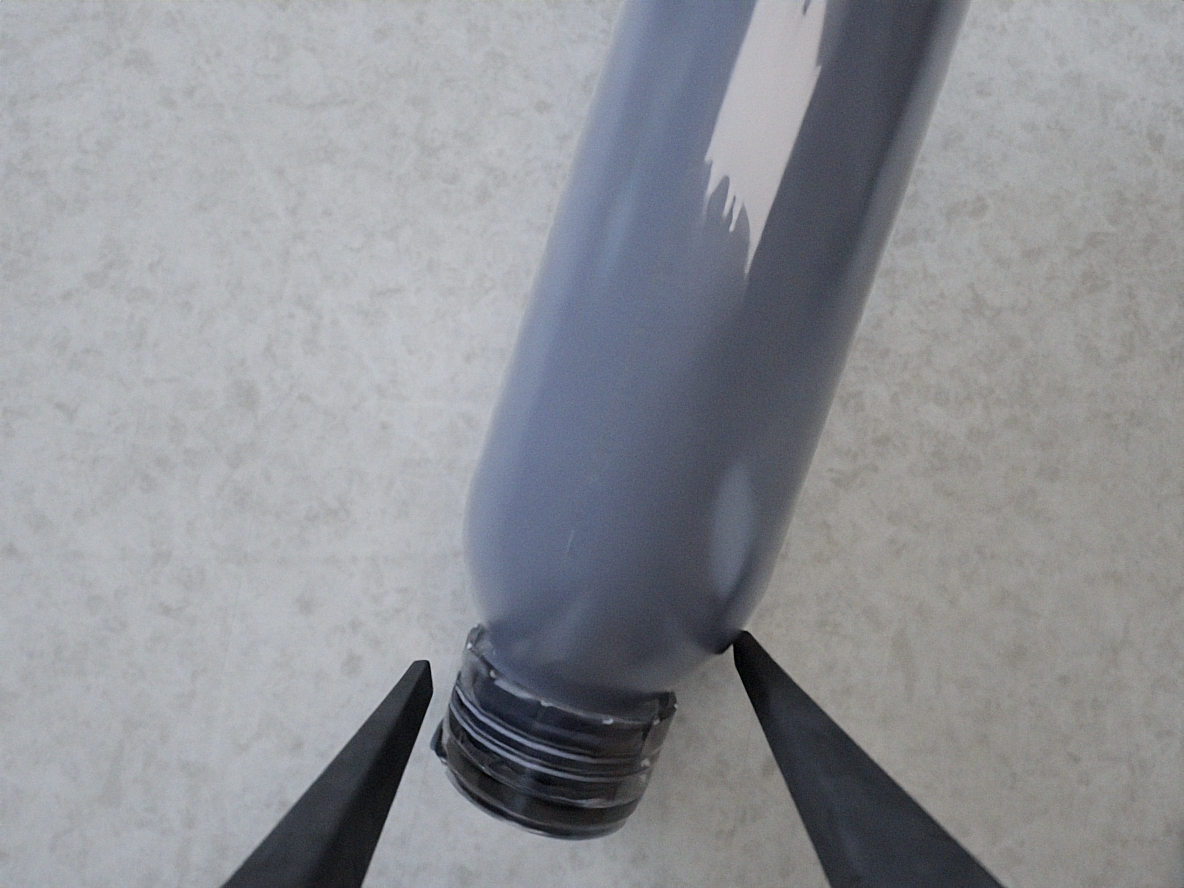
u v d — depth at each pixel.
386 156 0.211
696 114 0.132
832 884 0.109
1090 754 0.198
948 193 0.214
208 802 0.191
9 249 0.205
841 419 0.206
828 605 0.200
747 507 0.140
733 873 0.192
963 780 0.196
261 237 0.207
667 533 0.135
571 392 0.138
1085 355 0.210
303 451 0.201
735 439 0.136
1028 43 0.220
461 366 0.205
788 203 0.131
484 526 0.148
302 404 0.203
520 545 0.141
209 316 0.205
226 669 0.194
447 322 0.206
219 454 0.200
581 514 0.136
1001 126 0.217
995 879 0.091
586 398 0.137
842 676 0.198
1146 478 0.206
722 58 0.131
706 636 0.145
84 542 0.197
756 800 0.194
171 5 0.214
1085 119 0.218
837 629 0.200
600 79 0.151
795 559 0.201
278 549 0.198
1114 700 0.199
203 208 0.208
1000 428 0.207
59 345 0.203
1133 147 0.217
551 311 0.145
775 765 0.195
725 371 0.133
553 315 0.144
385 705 0.154
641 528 0.135
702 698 0.197
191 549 0.198
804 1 0.128
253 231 0.208
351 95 0.213
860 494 0.204
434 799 0.192
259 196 0.209
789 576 0.201
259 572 0.197
